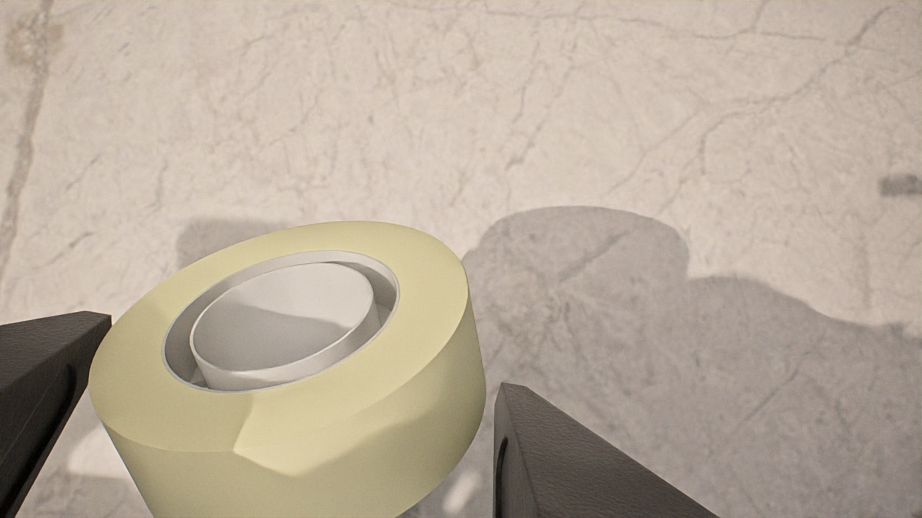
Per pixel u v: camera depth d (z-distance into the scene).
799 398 0.210
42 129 0.222
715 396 0.210
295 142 0.221
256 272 0.121
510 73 0.225
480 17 0.228
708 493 0.206
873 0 0.229
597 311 0.214
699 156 0.221
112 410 0.092
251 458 0.083
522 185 0.220
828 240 0.217
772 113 0.223
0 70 0.225
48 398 0.097
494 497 0.106
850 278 0.216
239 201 0.219
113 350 0.105
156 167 0.220
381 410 0.087
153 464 0.088
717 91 0.224
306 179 0.220
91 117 0.223
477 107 0.223
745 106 0.224
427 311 0.101
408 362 0.091
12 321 0.213
